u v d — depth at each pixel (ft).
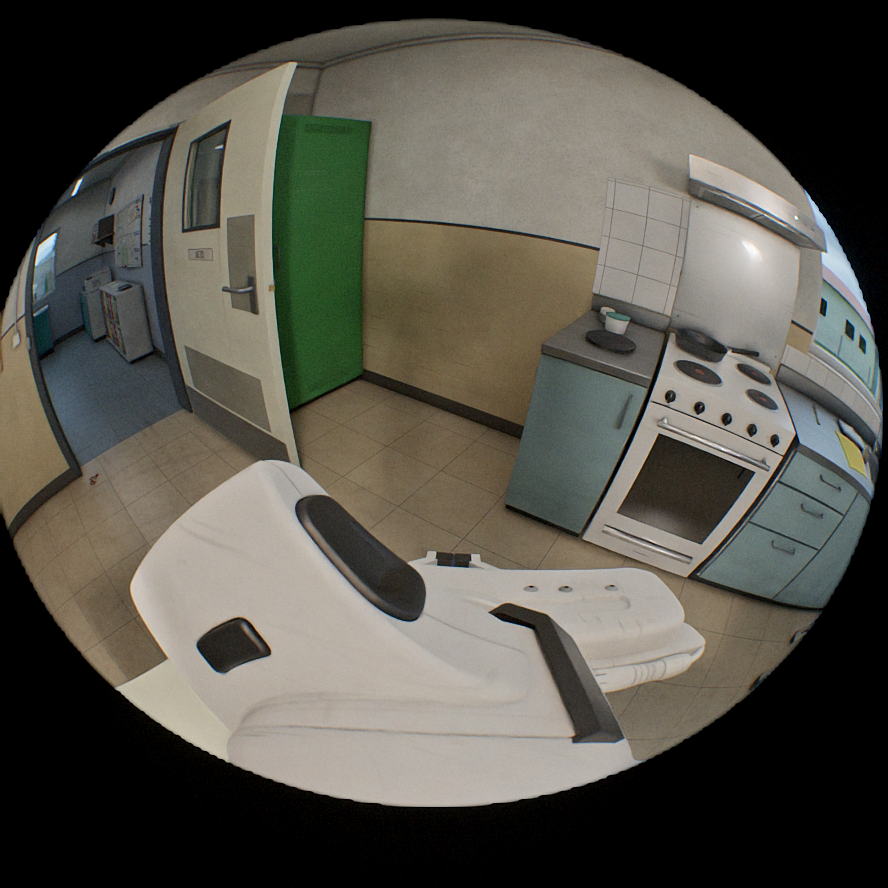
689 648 0.316
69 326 11.858
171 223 4.617
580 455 4.387
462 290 6.500
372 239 6.935
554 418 4.358
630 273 4.796
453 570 0.565
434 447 7.011
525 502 5.223
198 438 6.713
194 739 0.670
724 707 1.766
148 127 2.791
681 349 4.248
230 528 0.201
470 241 5.933
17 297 2.363
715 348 4.311
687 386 3.350
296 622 0.176
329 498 0.255
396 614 0.186
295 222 5.566
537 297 5.829
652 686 2.913
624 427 3.903
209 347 5.465
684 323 4.670
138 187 6.875
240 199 3.556
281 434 5.396
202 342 5.540
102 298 10.137
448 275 6.493
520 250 5.566
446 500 5.895
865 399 2.666
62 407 7.115
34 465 3.929
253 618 0.181
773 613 3.286
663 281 4.563
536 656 0.214
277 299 6.076
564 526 5.035
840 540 2.201
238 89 2.538
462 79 4.062
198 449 6.434
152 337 9.655
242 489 0.208
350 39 2.941
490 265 5.978
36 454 3.981
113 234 9.747
